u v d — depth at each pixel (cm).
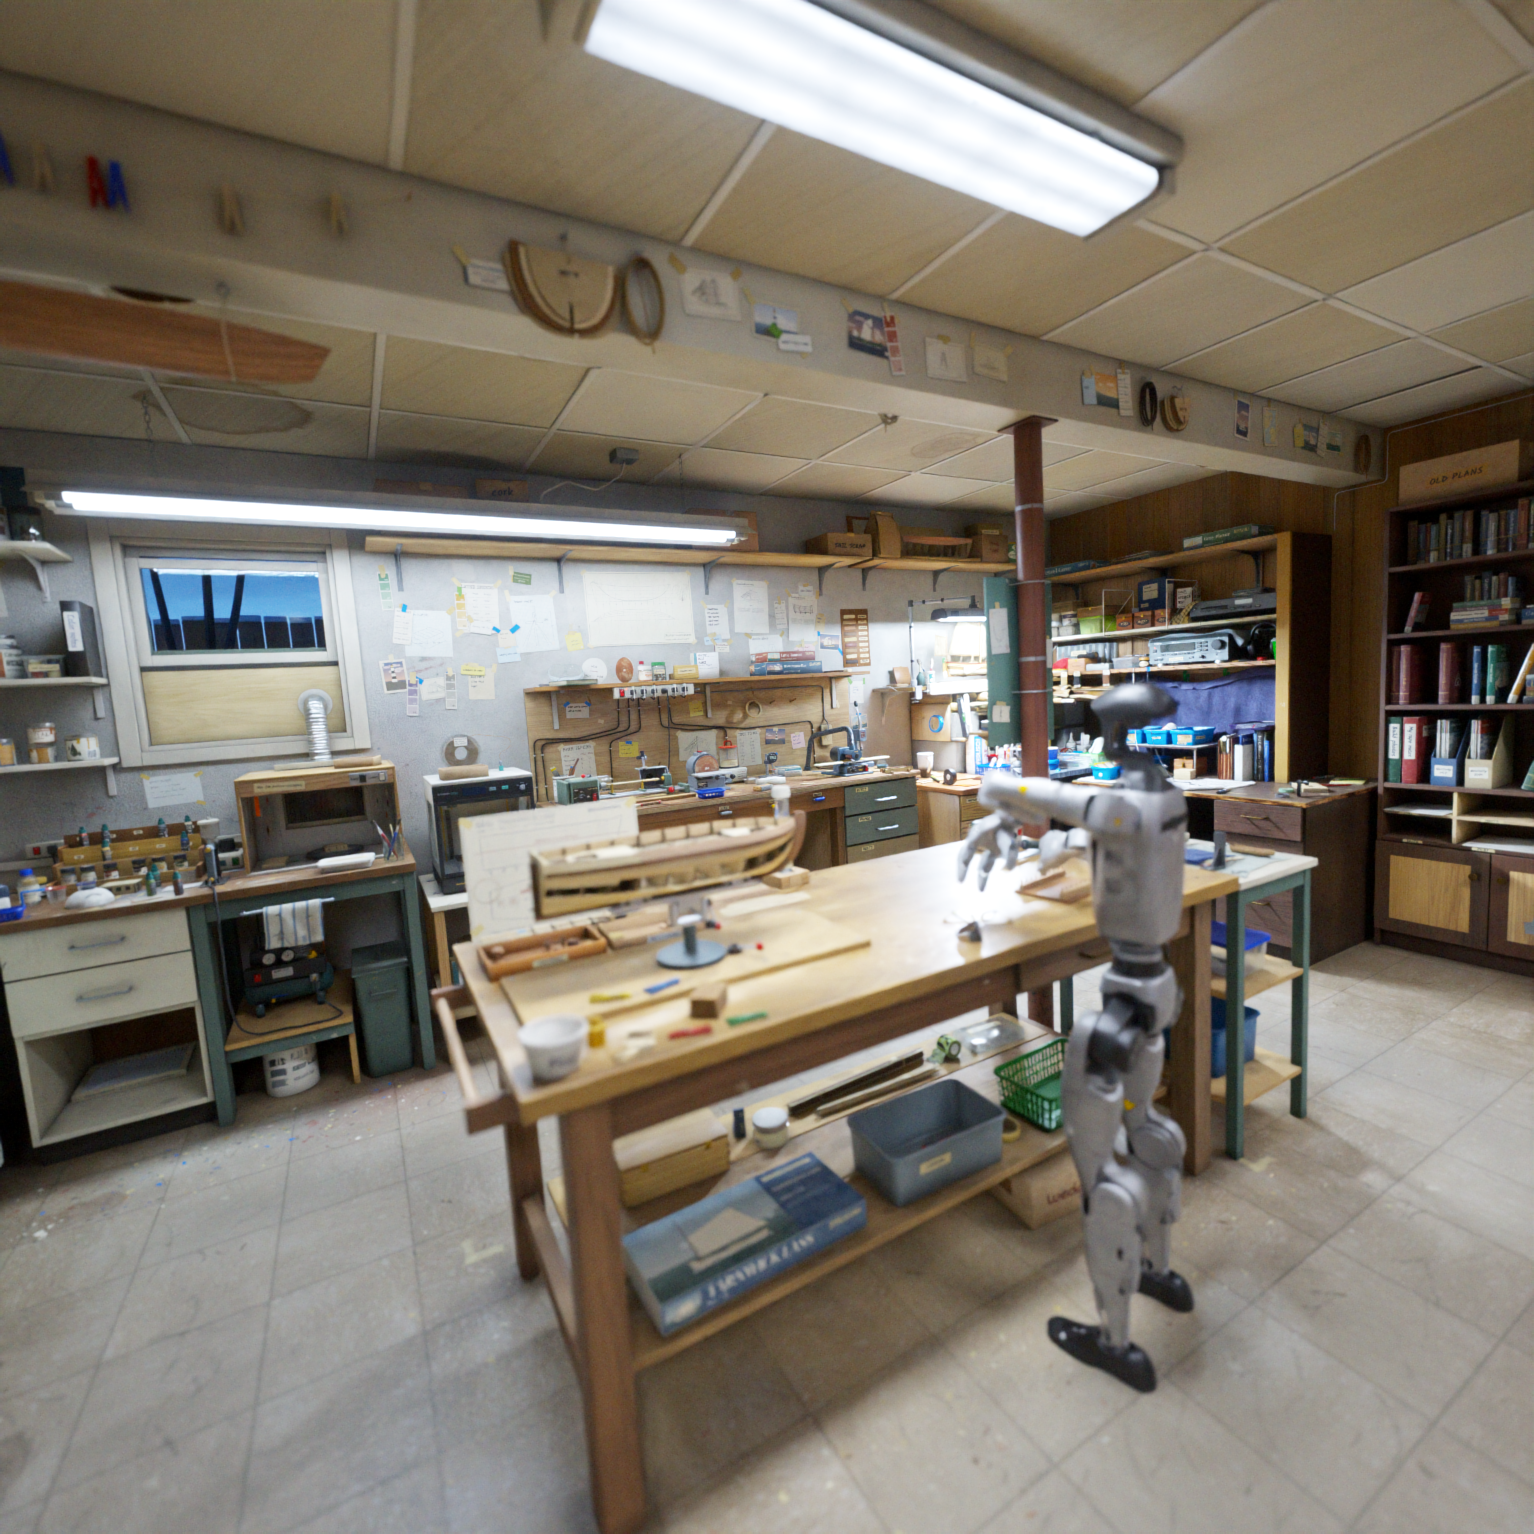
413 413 262.9
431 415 265.6
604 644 364.0
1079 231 160.9
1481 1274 160.3
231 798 293.6
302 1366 154.7
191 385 231.3
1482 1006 279.6
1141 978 139.8
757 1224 147.8
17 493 256.4
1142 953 140.9
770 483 380.6
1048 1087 202.5
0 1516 128.6
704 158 146.2
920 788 392.1
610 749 365.2
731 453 328.8
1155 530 449.1
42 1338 165.8
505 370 235.2
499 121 133.8
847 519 429.7
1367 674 363.2
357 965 278.1
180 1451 138.2
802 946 153.1
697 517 325.3
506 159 143.2
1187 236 184.6
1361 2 119.8
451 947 337.4
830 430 306.8
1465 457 303.0
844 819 366.7
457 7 111.5
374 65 120.7
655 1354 128.2
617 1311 116.1
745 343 183.1
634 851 143.8
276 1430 141.2
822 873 218.6
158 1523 126.0
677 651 383.4
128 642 275.2
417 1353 156.2
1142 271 197.4
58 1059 245.3
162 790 282.7
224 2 108.6
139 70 119.0
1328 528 371.3
